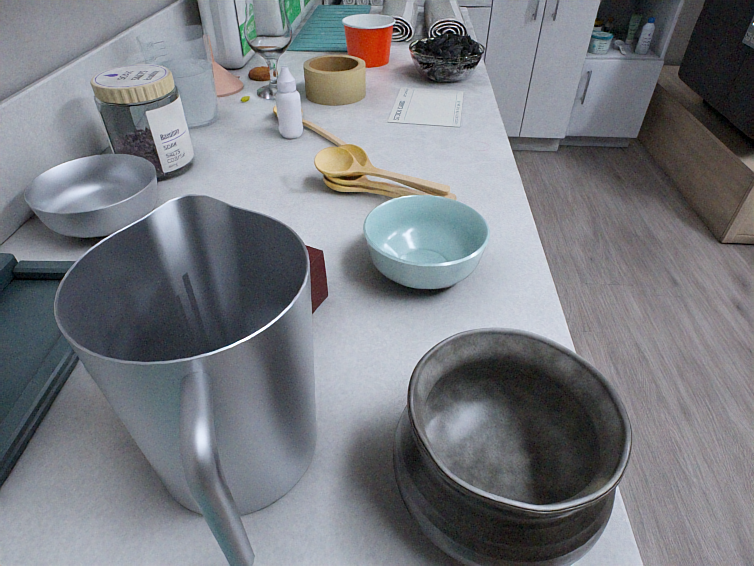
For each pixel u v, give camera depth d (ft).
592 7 7.115
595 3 7.080
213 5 2.754
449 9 3.599
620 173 8.148
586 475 0.927
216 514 0.626
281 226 0.874
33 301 1.374
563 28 7.315
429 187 1.716
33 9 1.769
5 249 1.613
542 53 7.555
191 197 0.946
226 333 1.111
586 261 6.360
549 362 0.929
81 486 1.001
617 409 0.818
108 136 1.862
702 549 3.699
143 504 0.973
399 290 1.456
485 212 1.778
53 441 1.079
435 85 2.786
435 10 3.618
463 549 0.774
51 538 0.924
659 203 7.433
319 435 1.089
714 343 5.276
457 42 2.731
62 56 1.927
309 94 2.588
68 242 1.642
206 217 0.964
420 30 3.691
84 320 0.796
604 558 0.896
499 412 1.055
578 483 0.926
